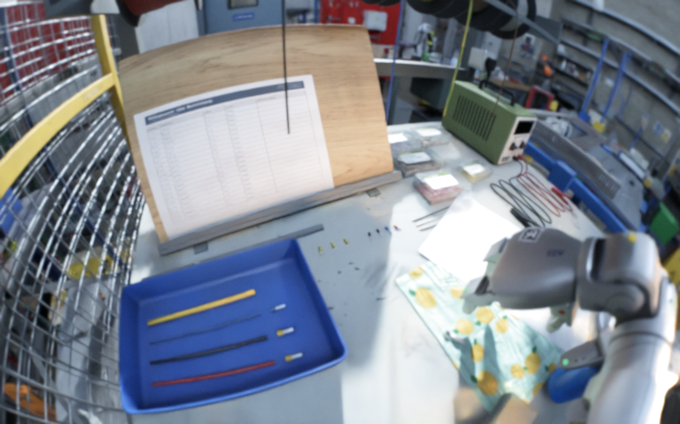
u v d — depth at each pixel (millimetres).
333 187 435
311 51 362
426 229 397
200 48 290
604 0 1365
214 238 367
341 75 394
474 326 272
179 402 191
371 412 206
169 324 257
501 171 551
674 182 1338
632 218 419
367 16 2984
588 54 2362
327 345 259
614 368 67
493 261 242
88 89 341
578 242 134
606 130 2623
